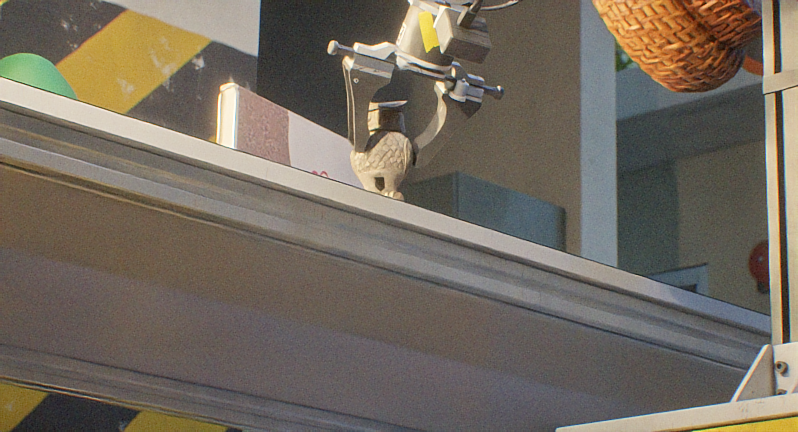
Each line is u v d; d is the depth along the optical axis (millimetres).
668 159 7462
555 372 2520
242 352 2449
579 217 5373
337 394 2680
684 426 1631
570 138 5452
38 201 1860
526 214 5284
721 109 6929
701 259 7298
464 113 1984
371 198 1877
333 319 2276
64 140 1651
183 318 2287
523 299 2020
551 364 2476
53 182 1670
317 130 2308
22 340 2412
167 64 2841
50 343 2424
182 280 2124
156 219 1908
